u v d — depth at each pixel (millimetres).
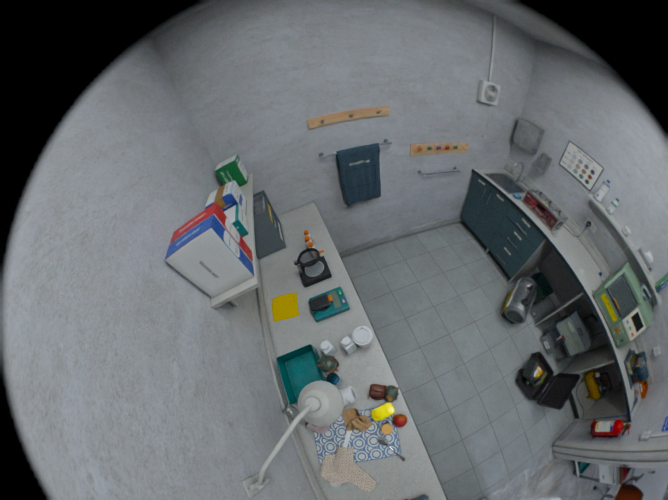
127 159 204
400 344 1915
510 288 2015
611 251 846
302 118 892
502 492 1204
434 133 1224
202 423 401
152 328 345
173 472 229
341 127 1043
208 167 812
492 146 1384
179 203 533
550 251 1634
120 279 255
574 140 617
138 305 309
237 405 597
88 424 93
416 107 972
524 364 1678
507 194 1457
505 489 1211
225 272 595
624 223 576
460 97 869
